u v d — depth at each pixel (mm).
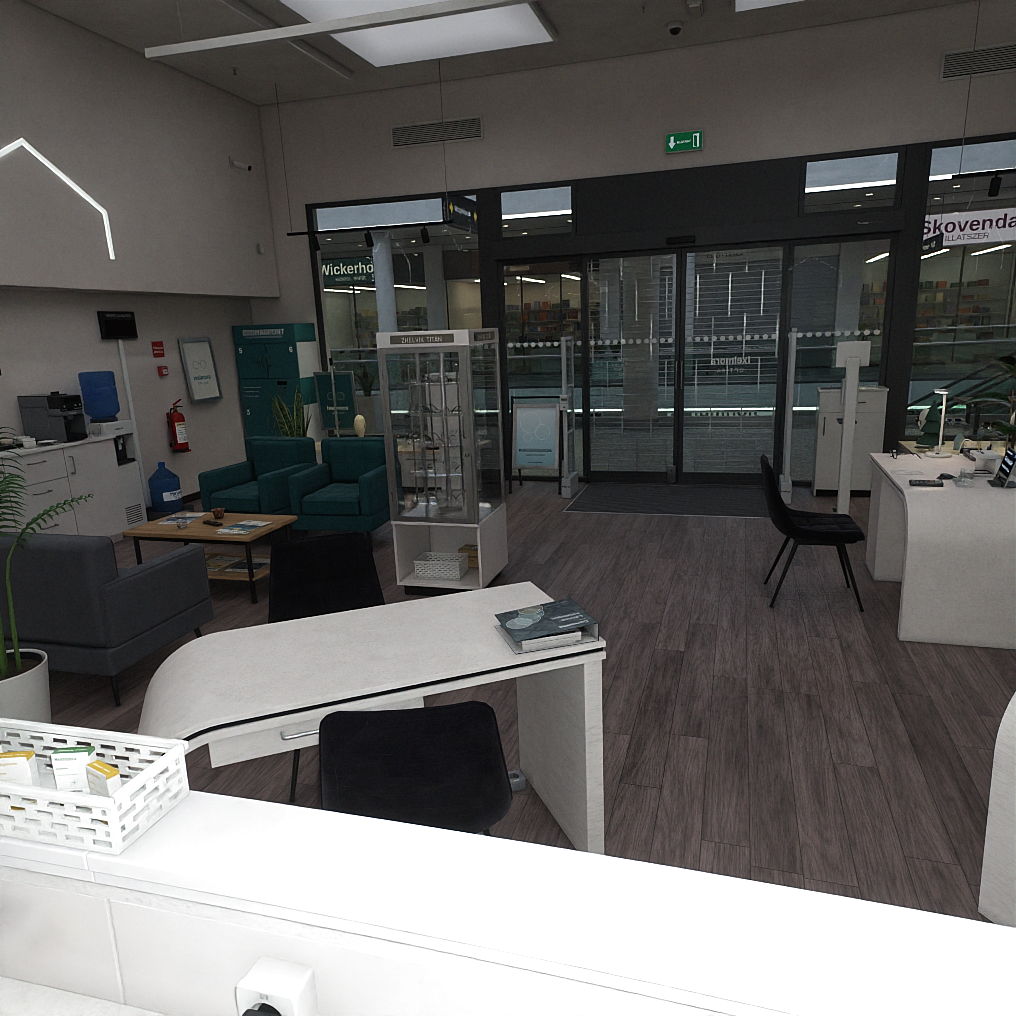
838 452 6936
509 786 1905
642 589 4849
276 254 8580
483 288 7973
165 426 7584
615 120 7268
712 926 723
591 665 2263
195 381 7909
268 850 852
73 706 3625
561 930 724
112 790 885
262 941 842
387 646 2281
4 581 3558
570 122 7384
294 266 8552
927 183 6667
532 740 2777
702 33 6658
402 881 796
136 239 6647
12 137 5546
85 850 869
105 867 858
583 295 7652
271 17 5968
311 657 2228
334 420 8599
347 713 1705
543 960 725
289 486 5890
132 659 3620
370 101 7880
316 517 5899
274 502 6031
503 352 8075
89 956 928
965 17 6363
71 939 930
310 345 8562
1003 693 3404
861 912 735
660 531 6148
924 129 6610
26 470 5597
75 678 3922
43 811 938
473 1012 780
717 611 4442
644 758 2993
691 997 688
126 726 3415
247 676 2123
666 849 2483
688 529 6174
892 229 6696
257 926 839
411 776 1759
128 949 906
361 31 6141
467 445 4519
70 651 3548
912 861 2401
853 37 6600
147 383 7343
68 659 3564
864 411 6796
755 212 7088
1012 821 2066
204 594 4087
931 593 3872
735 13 6103
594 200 7459
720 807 2683
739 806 2685
